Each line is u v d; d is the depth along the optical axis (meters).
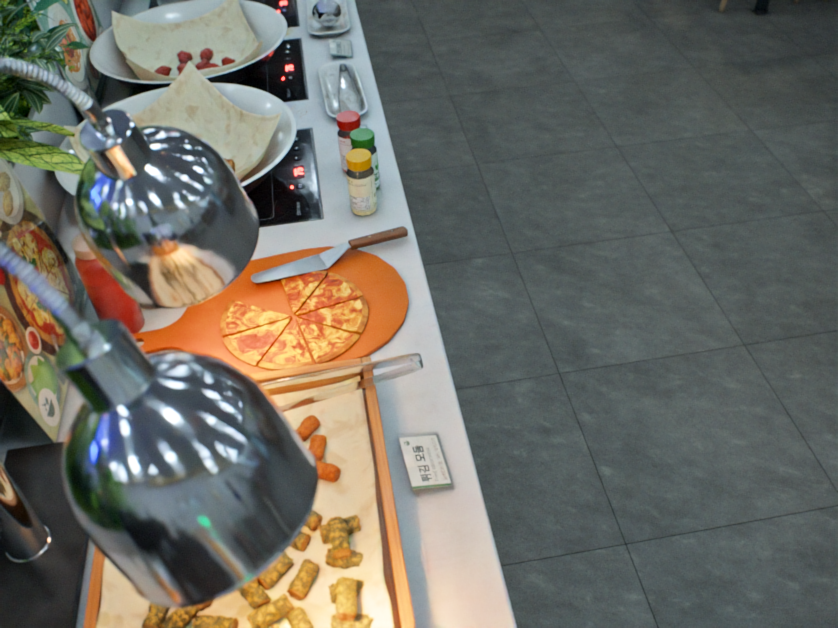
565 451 2.253
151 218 0.867
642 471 2.193
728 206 3.050
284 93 1.950
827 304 2.638
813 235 2.903
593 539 2.049
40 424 1.155
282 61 2.078
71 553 1.033
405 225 1.543
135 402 0.625
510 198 3.144
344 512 1.064
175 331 1.342
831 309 2.621
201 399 0.635
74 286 1.385
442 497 1.095
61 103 1.719
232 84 1.759
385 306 1.365
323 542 1.026
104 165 0.843
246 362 1.278
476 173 3.280
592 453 2.244
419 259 1.467
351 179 1.513
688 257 2.841
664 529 2.061
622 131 3.471
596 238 2.940
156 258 0.891
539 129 3.510
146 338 1.333
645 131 3.464
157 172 0.868
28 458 1.149
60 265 1.352
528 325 2.625
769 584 1.937
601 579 1.968
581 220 3.022
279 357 1.280
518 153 3.376
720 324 2.592
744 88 3.706
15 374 1.123
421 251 2.927
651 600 1.922
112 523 0.616
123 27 2.004
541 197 3.140
